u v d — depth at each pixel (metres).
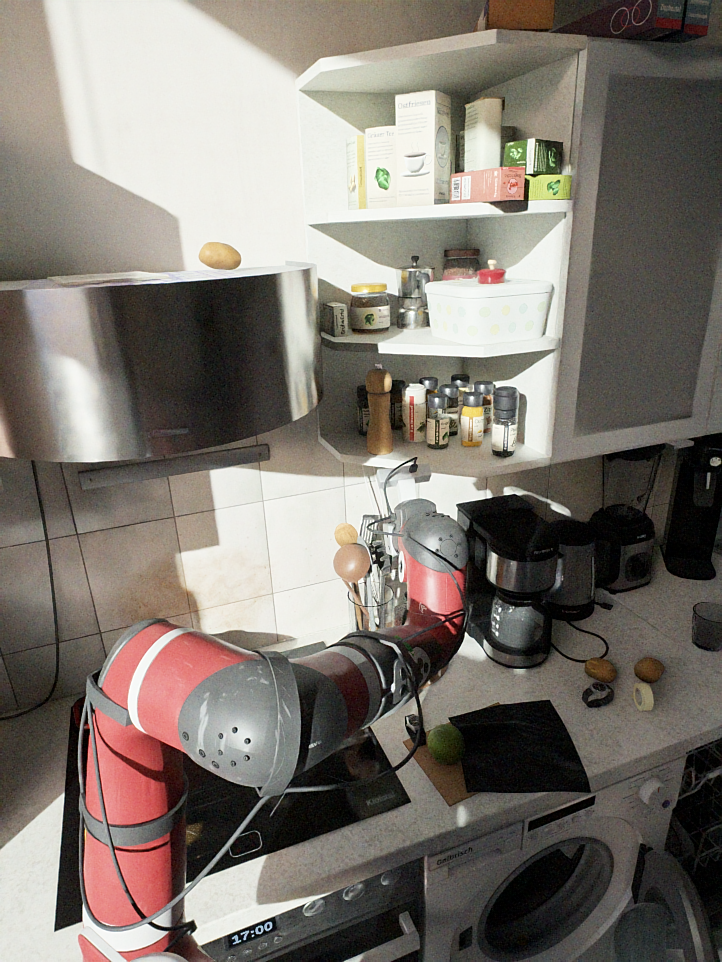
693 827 1.859
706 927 1.028
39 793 1.149
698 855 1.622
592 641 1.502
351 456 1.245
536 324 1.092
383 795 1.110
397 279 1.257
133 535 1.320
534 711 1.290
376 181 1.085
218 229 1.177
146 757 0.611
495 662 1.432
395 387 1.338
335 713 0.548
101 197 1.092
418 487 1.539
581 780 1.129
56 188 1.064
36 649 1.331
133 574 1.350
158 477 1.281
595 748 1.196
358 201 1.160
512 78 1.102
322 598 1.550
